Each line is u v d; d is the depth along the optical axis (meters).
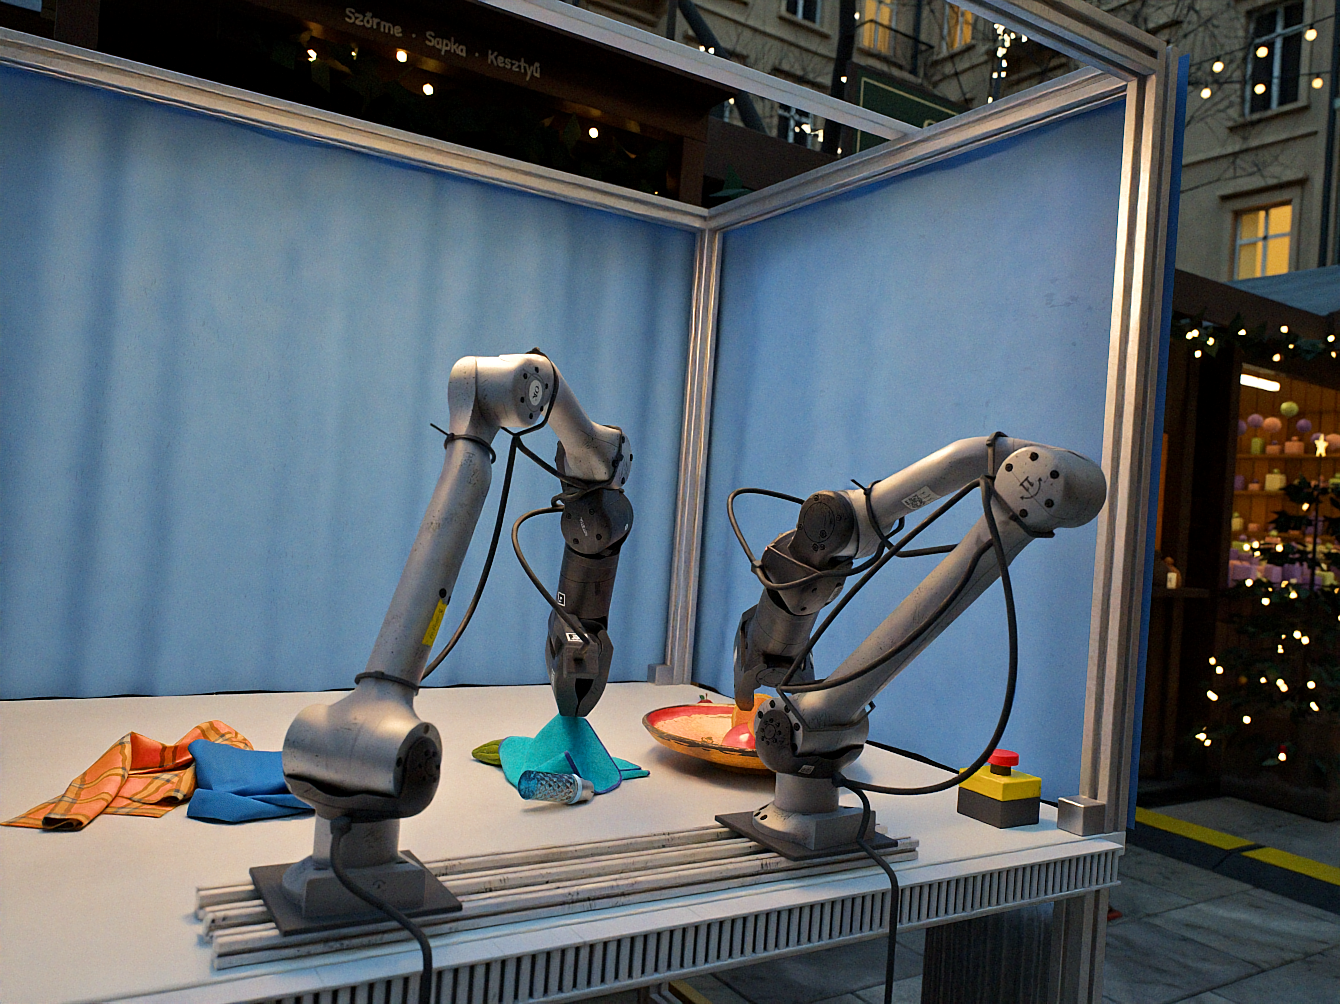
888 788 0.958
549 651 1.257
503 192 1.866
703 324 2.027
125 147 1.542
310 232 1.689
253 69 2.636
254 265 1.652
